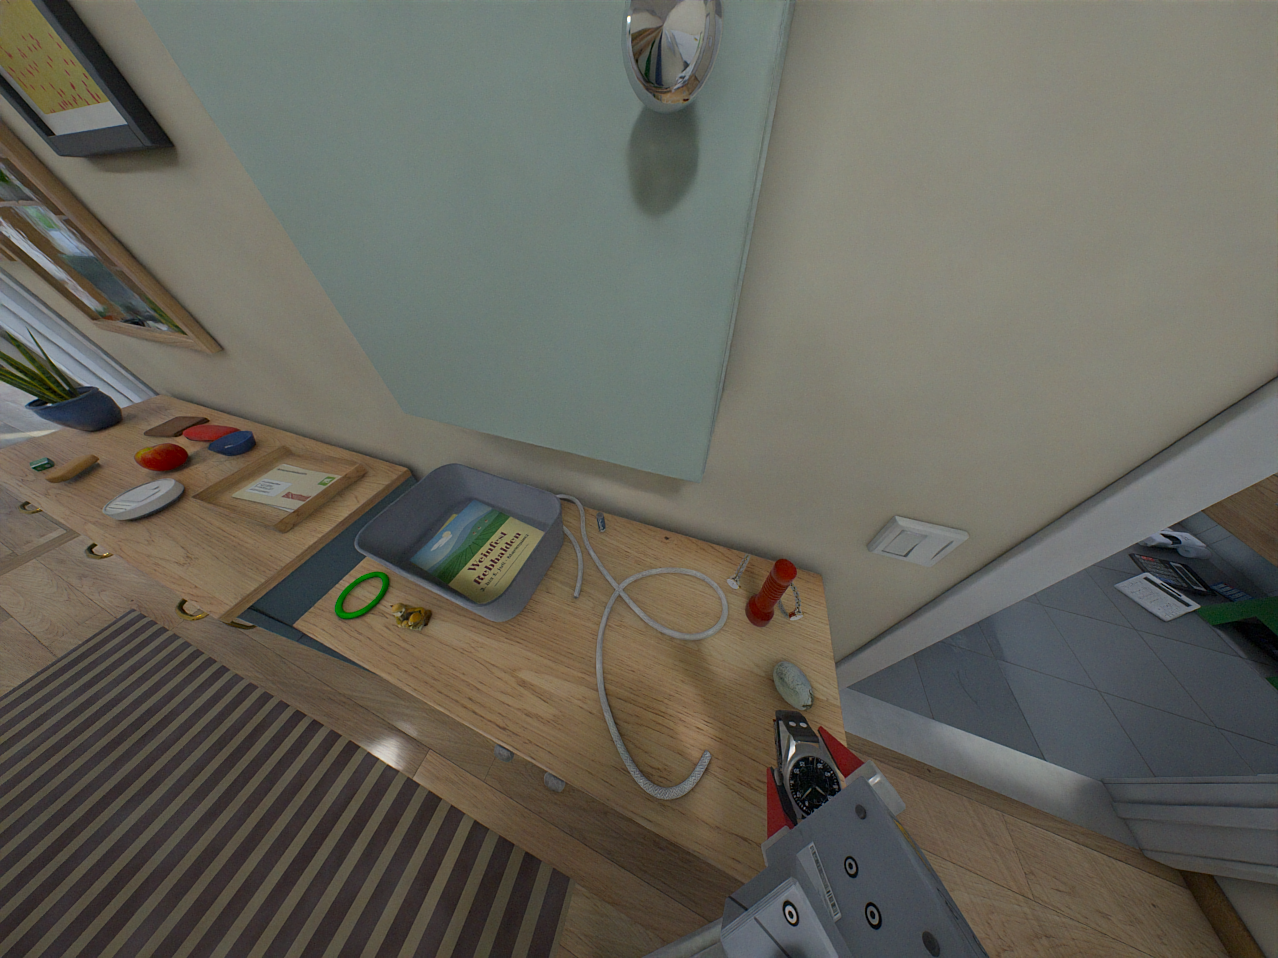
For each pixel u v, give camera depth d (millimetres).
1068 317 234
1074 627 1226
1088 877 785
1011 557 373
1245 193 178
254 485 758
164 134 404
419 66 141
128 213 543
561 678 407
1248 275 195
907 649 568
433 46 135
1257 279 195
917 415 315
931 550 406
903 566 456
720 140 123
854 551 470
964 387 286
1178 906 752
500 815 881
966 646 1182
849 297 272
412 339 262
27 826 877
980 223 219
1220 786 719
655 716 376
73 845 850
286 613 626
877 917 146
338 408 756
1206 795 734
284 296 544
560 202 157
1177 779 781
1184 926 732
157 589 1410
